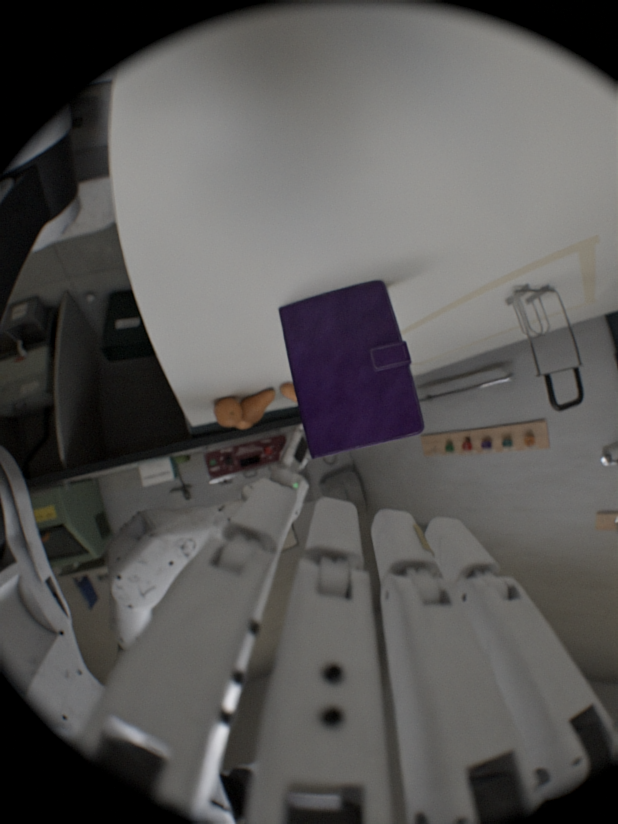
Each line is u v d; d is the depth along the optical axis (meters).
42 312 0.466
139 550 0.228
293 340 0.206
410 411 0.199
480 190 0.094
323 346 0.204
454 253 0.168
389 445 1.614
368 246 0.147
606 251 0.136
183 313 0.159
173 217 0.073
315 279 0.177
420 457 1.416
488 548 1.114
